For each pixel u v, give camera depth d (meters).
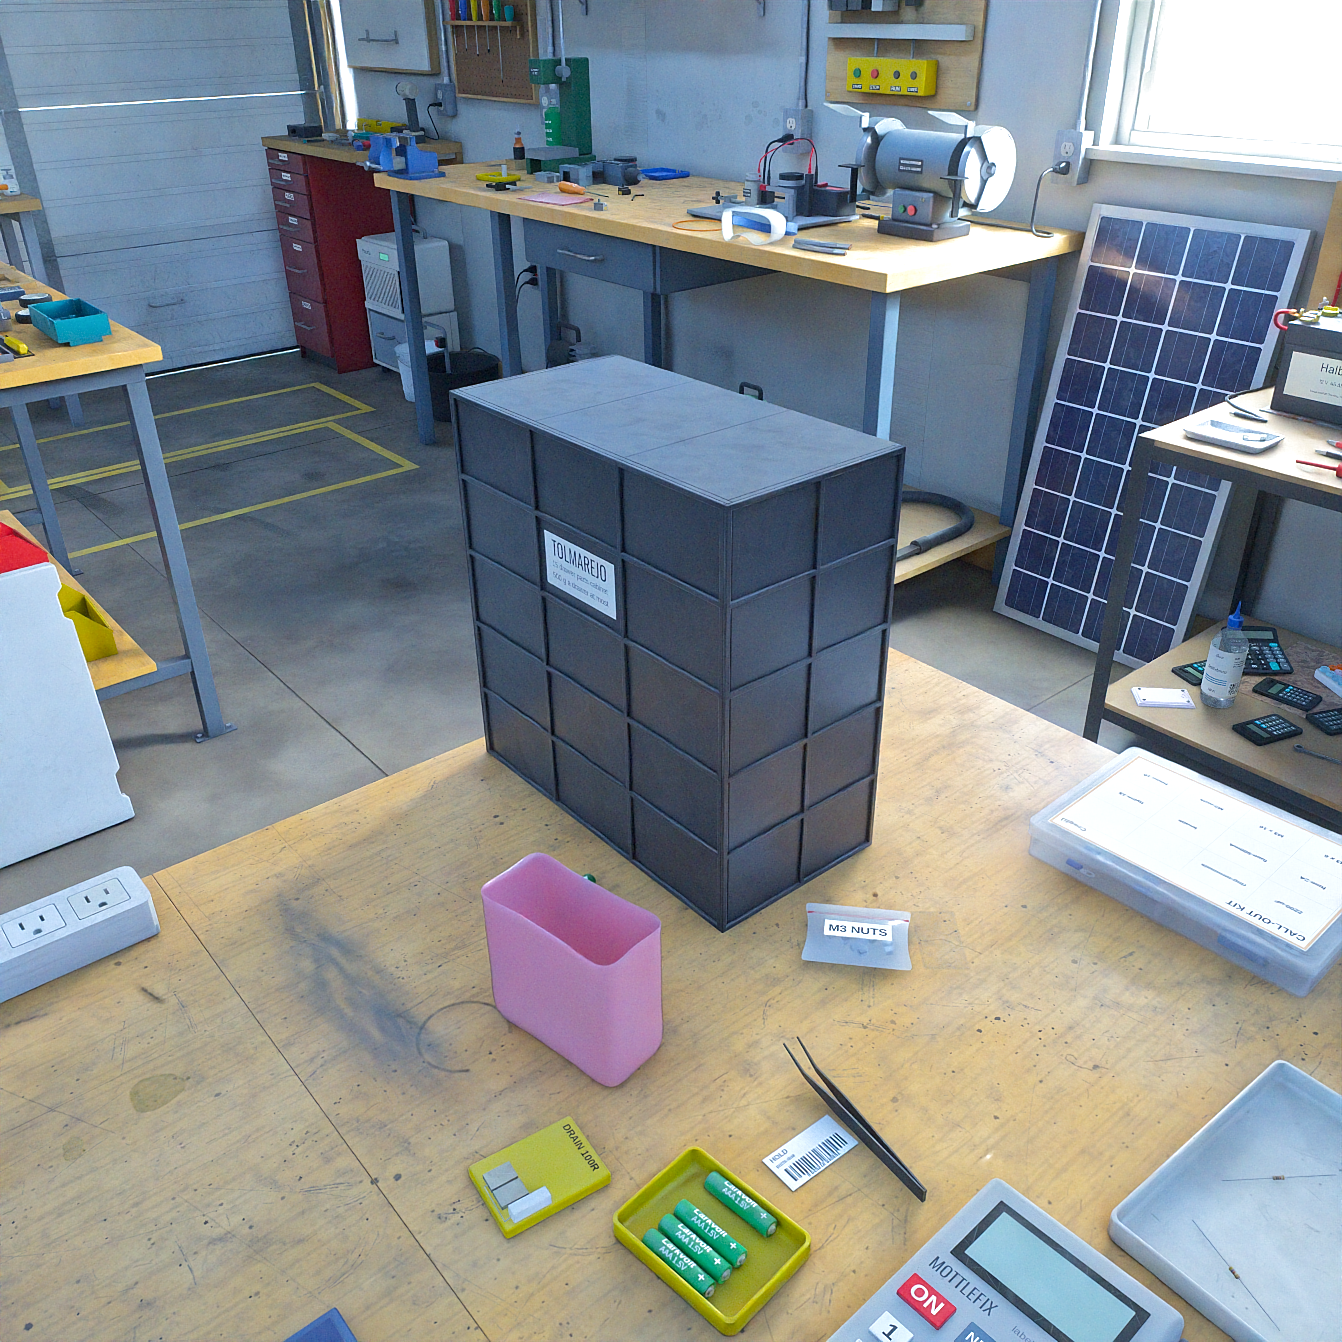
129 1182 0.662
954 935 0.826
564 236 3.311
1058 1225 0.585
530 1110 0.701
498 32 4.234
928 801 0.962
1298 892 0.814
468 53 4.459
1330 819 2.181
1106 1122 0.689
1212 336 2.615
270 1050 0.744
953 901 0.857
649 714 0.816
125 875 0.845
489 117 4.529
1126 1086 0.711
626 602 0.793
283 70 5.084
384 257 4.835
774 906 0.854
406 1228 0.636
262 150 5.149
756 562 0.714
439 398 4.558
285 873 0.894
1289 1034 0.744
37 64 4.521
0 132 4.523
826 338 3.578
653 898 0.864
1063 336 2.876
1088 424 2.867
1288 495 2.050
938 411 3.344
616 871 0.891
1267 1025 0.751
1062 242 2.790
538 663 0.909
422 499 3.907
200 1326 0.590
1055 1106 0.699
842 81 3.216
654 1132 0.687
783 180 2.933
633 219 3.067
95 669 2.491
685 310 4.025
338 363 5.189
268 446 4.387
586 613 0.837
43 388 2.184
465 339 5.190
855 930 0.809
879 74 3.062
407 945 0.824
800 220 2.926
